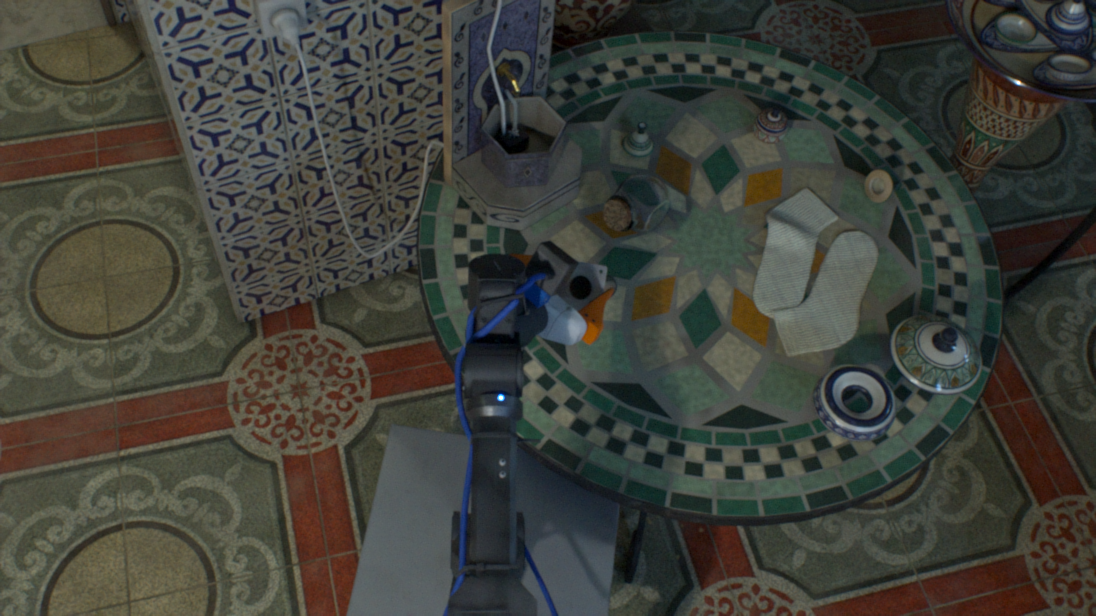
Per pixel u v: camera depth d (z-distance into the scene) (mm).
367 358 2115
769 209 1636
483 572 1002
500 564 1006
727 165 1676
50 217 2245
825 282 1566
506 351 1084
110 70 2463
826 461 1424
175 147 2359
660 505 1378
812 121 1734
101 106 2407
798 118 1736
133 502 1936
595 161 1666
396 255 2173
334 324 2150
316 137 1806
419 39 1724
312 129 1787
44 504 1925
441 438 1485
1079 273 2320
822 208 1637
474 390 1069
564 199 1600
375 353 2121
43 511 1918
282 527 1928
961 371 1419
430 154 1964
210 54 1577
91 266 2188
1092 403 2155
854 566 1950
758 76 1779
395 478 1450
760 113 1687
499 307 1103
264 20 1515
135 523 1916
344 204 1980
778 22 2667
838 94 1768
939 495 2032
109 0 2479
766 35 2641
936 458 2072
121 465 1971
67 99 2411
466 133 1550
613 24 2054
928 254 1609
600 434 1425
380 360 2114
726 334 1517
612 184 1644
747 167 1677
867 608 1912
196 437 2008
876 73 2595
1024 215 2395
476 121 1544
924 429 1457
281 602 1858
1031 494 2044
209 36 1550
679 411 1450
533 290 1185
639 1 2678
